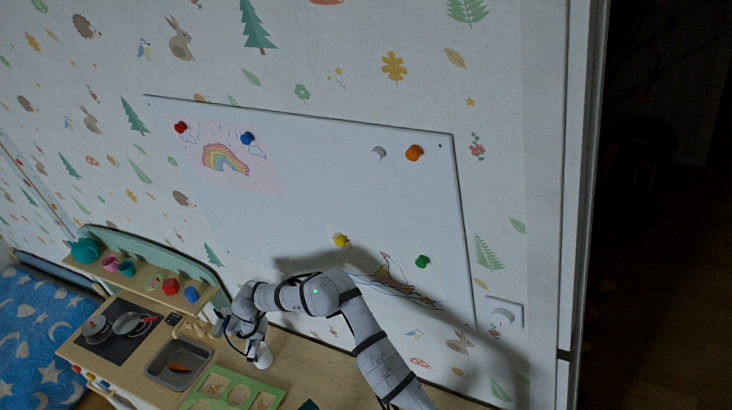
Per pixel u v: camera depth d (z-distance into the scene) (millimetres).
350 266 1363
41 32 1363
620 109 2935
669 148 2849
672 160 2976
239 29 1016
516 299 1148
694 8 2342
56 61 1422
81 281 2653
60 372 2448
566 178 878
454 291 1217
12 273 2872
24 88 1619
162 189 1619
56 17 1286
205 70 1146
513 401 1441
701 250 2523
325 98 1026
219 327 1599
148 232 1896
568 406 1364
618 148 2915
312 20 917
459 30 796
